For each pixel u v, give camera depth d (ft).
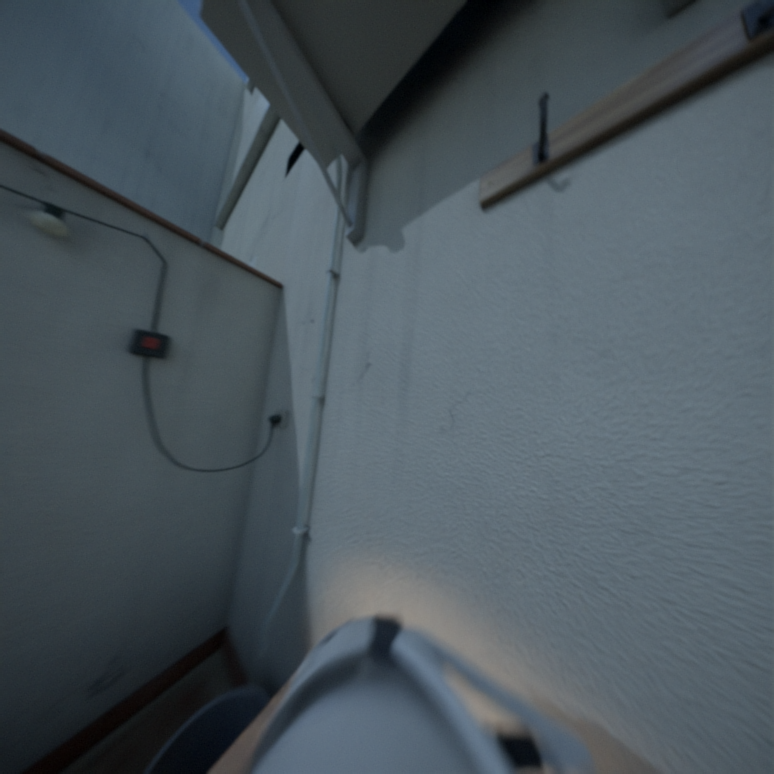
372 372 1.352
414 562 0.971
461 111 1.231
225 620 2.088
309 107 1.479
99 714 1.463
